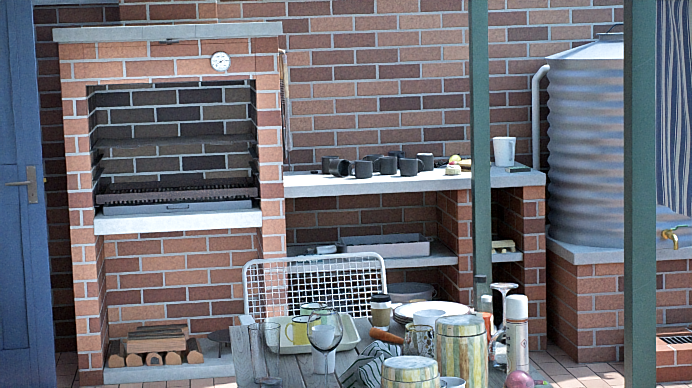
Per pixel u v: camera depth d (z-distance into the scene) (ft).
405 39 22.230
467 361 9.801
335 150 22.338
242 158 21.781
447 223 21.727
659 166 12.317
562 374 19.894
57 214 21.901
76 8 21.489
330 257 15.630
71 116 19.457
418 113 22.430
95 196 20.248
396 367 8.662
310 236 22.486
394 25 22.175
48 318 19.502
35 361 19.556
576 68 20.443
